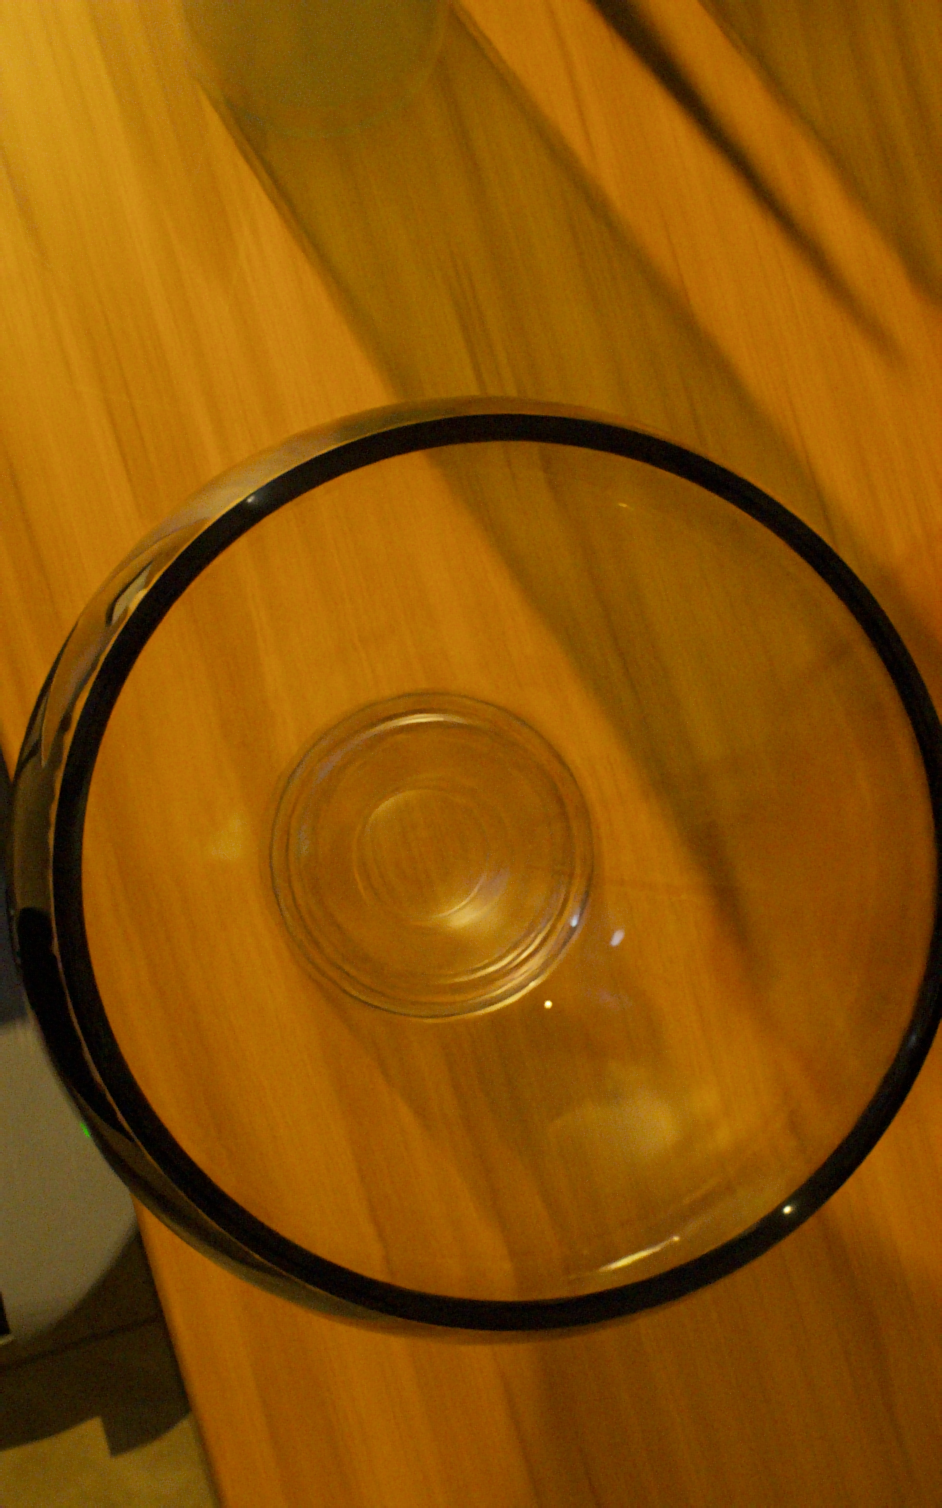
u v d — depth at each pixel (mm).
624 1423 269
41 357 269
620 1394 269
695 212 286
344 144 279
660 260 285
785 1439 272
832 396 287
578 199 283
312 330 275
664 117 287
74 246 271
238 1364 261
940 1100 280
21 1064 816
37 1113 815
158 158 274
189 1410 968
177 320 273
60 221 271
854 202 290
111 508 269
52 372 269
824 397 287
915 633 285
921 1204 278
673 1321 271
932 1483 275
